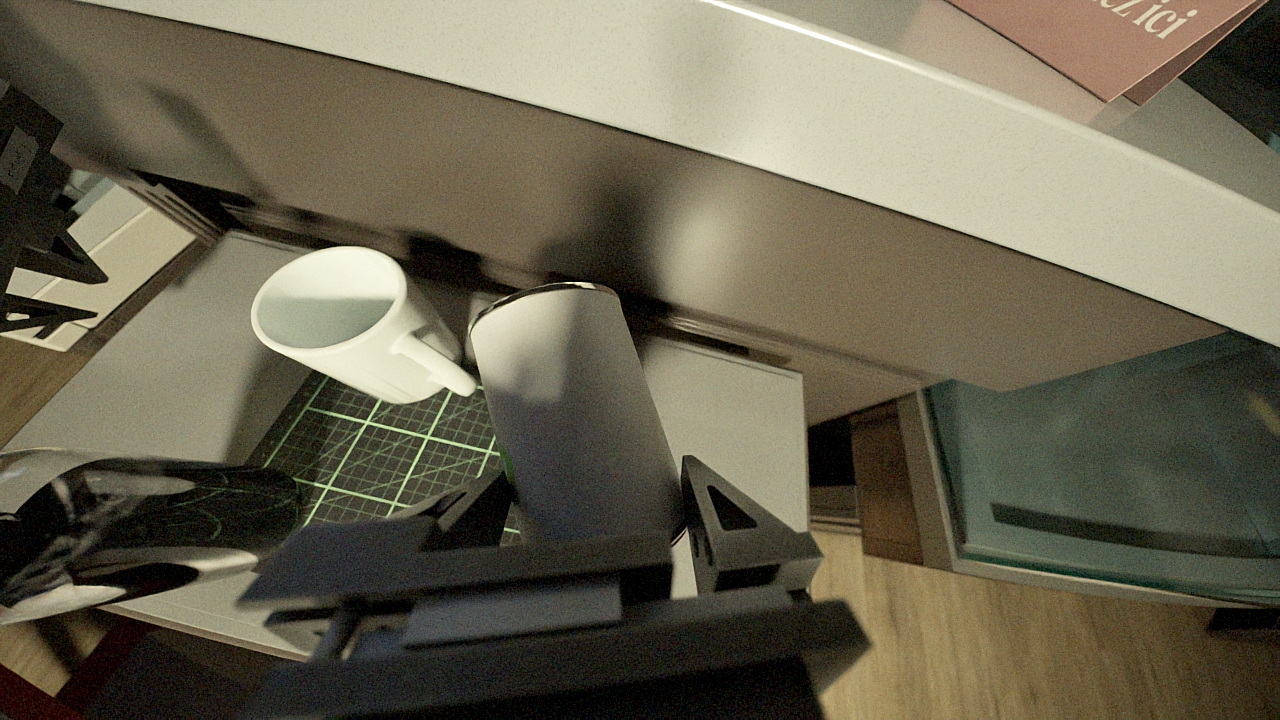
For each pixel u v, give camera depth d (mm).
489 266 330
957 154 119
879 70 102
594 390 114
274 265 281
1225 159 127
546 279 336
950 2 158
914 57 100
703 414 283
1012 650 937
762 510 99
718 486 108
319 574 59
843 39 98
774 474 269
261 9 119
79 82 186
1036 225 135
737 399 294
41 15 151
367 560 62
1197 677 978
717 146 136
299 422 227
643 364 295
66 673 619
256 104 181
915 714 831
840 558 983
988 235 144
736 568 83
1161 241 127
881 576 977
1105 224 127
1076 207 124
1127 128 113
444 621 55
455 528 79
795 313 258
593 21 107
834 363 351
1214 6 100
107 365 224
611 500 105
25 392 825
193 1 120
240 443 218
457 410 249
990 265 180
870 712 819
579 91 127
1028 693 890
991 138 111
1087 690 915
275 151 212
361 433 231
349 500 212
